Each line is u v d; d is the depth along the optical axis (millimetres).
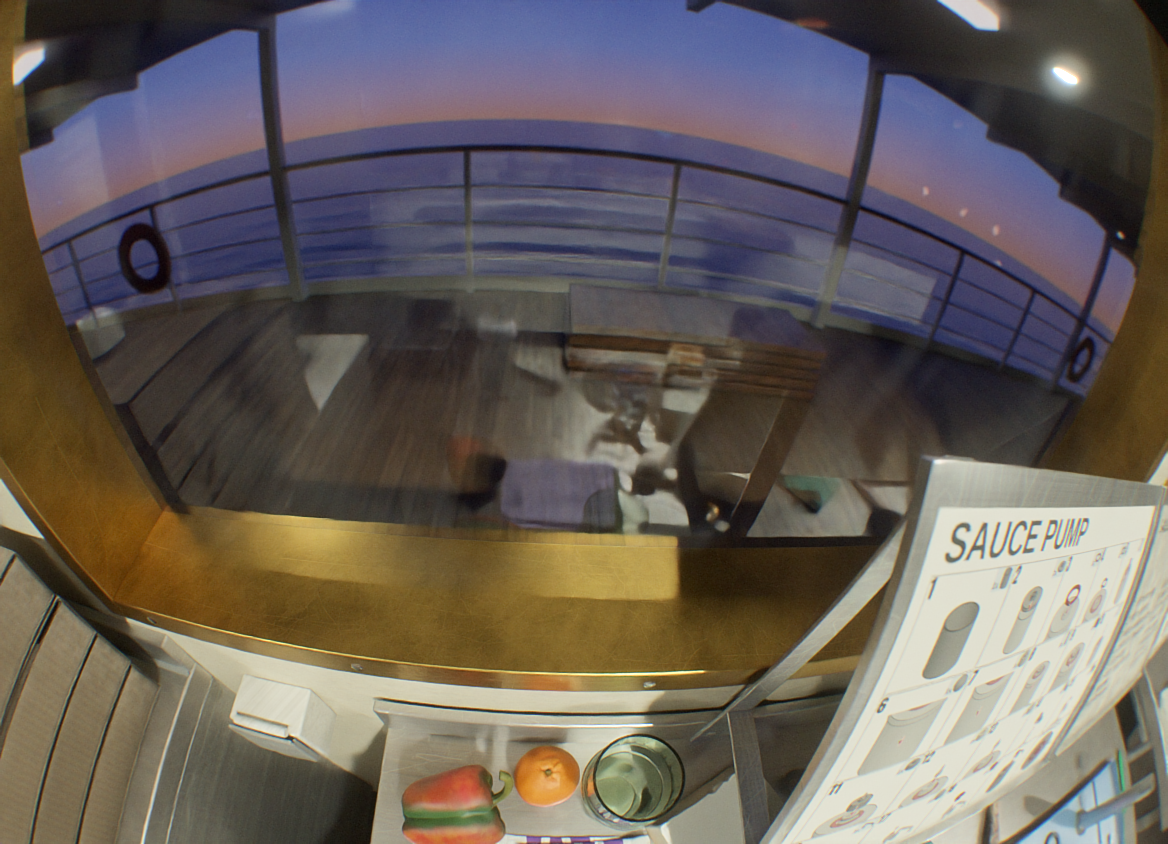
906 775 184
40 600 216
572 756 364
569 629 312
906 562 139
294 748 349
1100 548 145
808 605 323
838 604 211
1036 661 166
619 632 311
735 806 314
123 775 264
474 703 371
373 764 670
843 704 163
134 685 315
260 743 369
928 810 204
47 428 218
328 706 426
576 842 327
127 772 271
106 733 260
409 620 312
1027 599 151
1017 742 193
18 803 123
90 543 267
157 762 296
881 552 179
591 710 376
